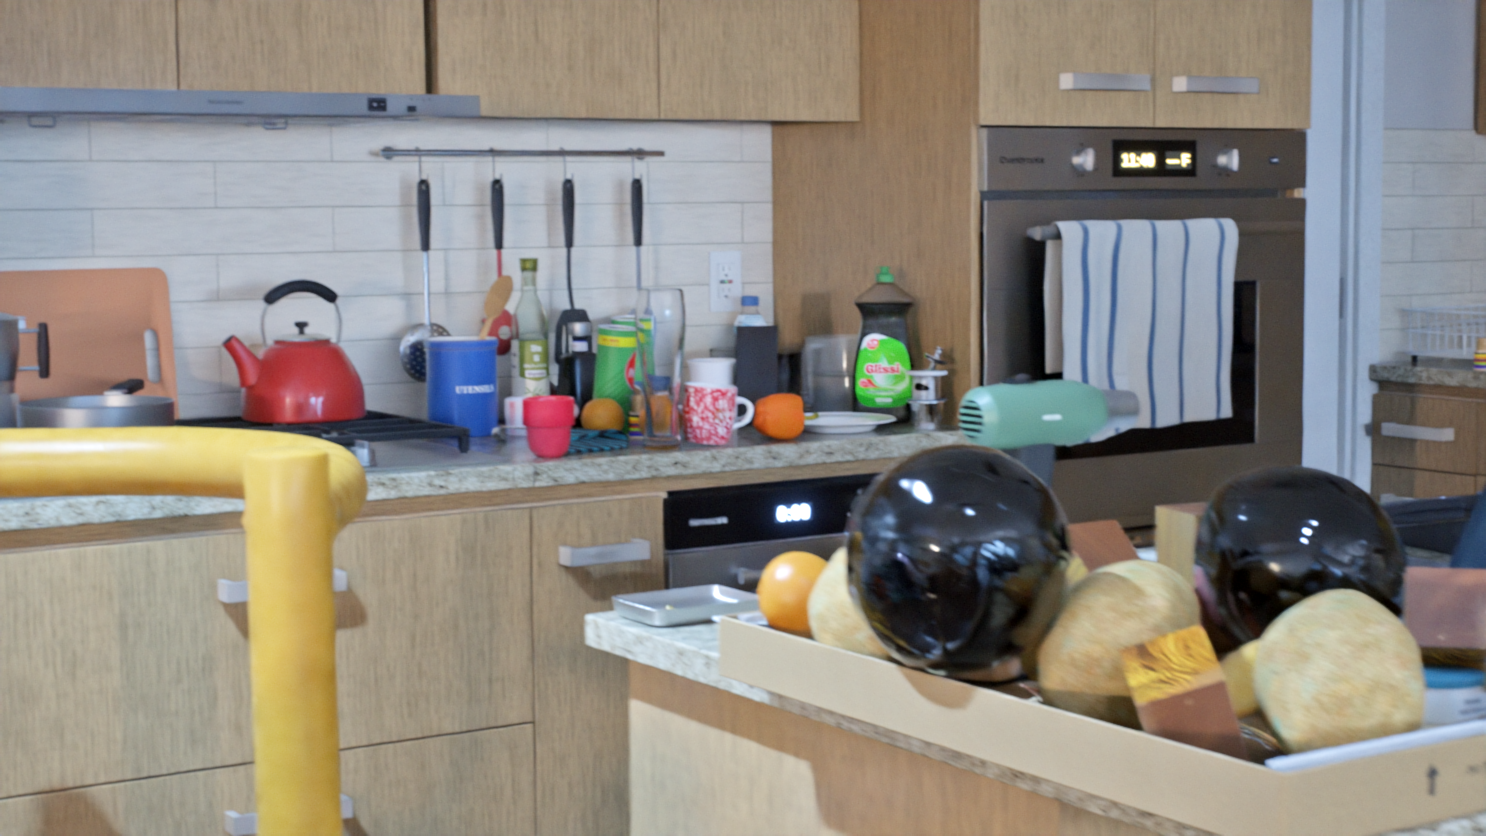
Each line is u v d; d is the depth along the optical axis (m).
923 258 3.997
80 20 3.370
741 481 3.674
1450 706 1.674
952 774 1.754
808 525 3.718
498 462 3.452
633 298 4.241
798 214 4.317
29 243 3.644
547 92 3.788
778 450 3.660
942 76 3.922
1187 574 1.938
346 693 3.309
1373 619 1.524
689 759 2.087
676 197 4.274
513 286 4.107
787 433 3.713
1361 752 1.418
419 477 3.328
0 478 2.636
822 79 4.078
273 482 2.133
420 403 4.027
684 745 2.093
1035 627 1.628
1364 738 1.488
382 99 3.418
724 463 3.607
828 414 3.971
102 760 3.124
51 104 3.159
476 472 3.377
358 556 3.303
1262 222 4.131
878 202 4.100
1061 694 1.629
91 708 3.110
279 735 2.158
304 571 2.146
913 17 3.981
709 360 4.058
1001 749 1.580
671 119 4.257
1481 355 5.052
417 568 3.354
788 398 3.713
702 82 3.946
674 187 4.270
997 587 1.592
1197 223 4.036
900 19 4.013
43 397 3.633
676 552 3.608
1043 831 1.666
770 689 1.825
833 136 4.205
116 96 3.207
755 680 1.843
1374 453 5.298
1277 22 4.194
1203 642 1.564
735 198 4.343
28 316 3.631
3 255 3.624
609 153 4.145
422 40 3.661
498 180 4.007
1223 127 4.143
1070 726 1.517
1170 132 4.072
